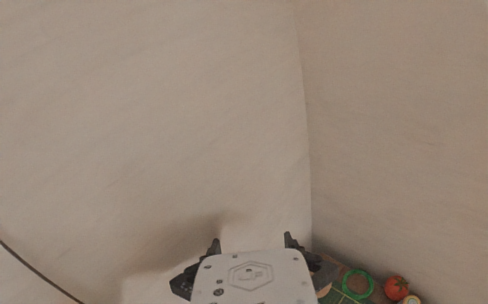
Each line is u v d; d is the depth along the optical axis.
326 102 0.293
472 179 0.181
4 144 0.089
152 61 0.149
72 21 0.099
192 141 0.200
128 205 0.169
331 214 0.436
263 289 0.137
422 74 0.176
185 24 0.157
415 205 0.265
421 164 0.229
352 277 0.425
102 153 0.142
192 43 0.168
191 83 0.180
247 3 0.192
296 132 0.329
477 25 0.112
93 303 0.159
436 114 0.186
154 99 0.161
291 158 0.341
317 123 0.328
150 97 0.158
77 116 0.122
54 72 0.102
